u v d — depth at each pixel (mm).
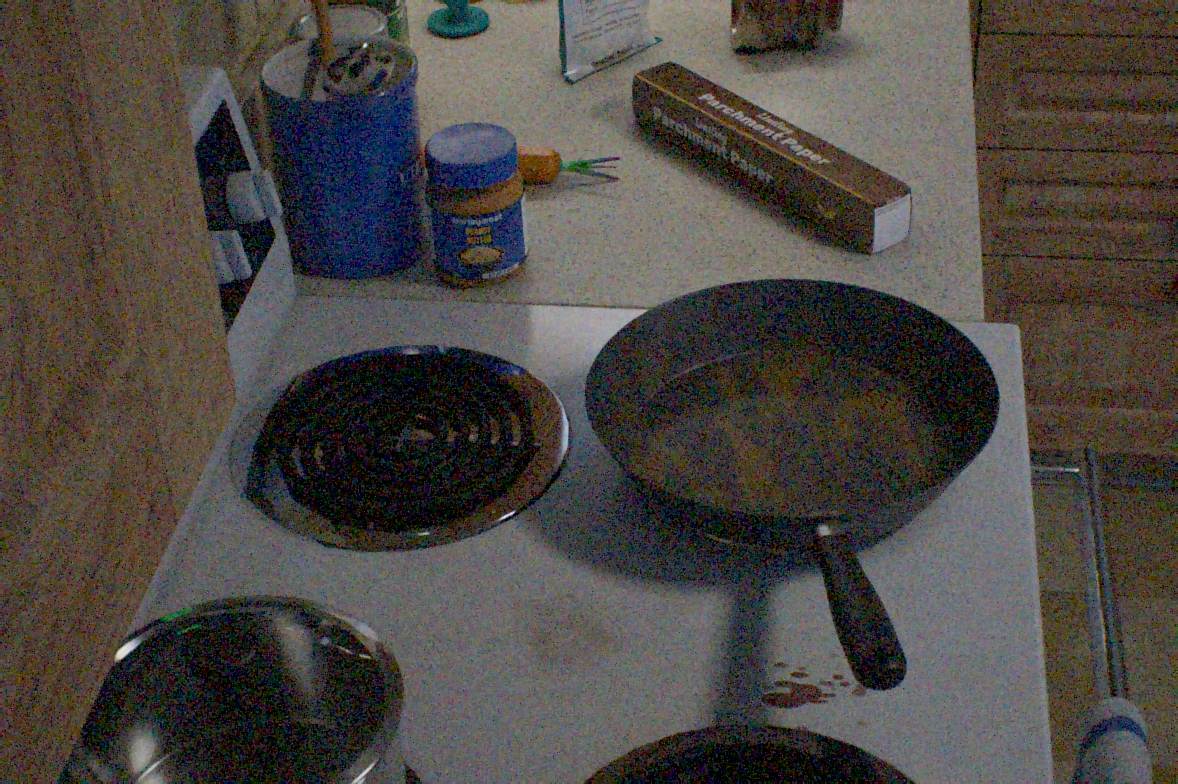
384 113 1549
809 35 1912
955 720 1185
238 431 1445
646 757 1167
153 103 593
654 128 1799
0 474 516
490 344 1528
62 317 542
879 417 1404
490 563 1318
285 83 1611
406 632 1266
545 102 1862
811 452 1375
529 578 1304
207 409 655
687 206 1696
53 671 537
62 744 546
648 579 1299
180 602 1298
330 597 1297
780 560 1309
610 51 1921
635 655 1241
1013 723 1181
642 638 1253
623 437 1387
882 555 1309
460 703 1213
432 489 1368
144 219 590
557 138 1804
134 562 595
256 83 1697
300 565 1324
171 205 612
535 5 2037
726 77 1889
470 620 1273
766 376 1450
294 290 1591
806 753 1152
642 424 1409
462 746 1183
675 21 1994
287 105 1538
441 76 1915
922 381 1426
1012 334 1512
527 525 1349
